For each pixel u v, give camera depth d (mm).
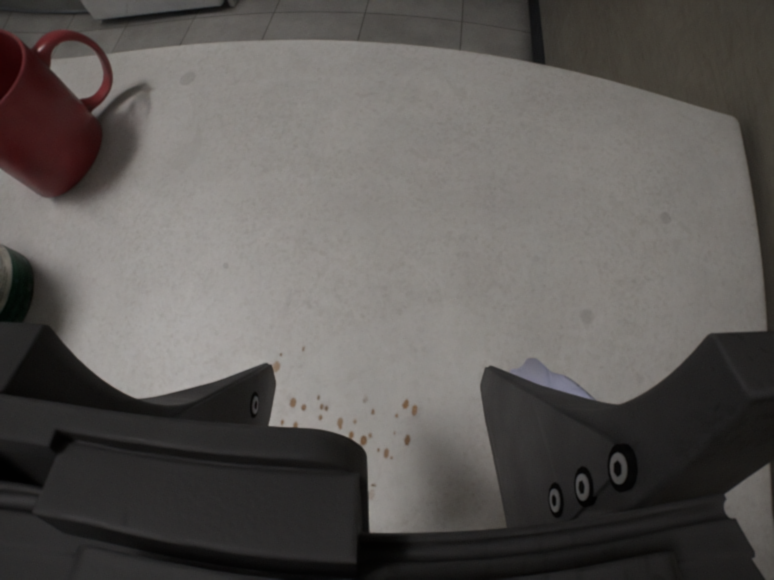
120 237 289
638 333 260
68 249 290
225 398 110
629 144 293
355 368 262
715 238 273
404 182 289
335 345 266
